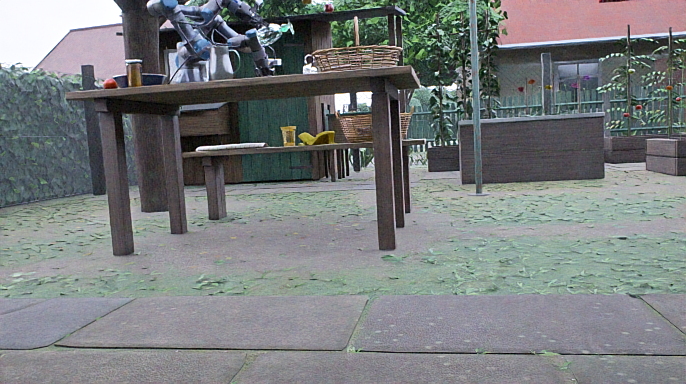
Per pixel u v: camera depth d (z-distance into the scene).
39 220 4.276
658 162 5.242
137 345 1.417
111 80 2.548
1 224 4.169
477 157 4.275
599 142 4.965
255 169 6.825
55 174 6.197
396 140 2.944
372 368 1.190
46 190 5.952
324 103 7.143
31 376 1.256
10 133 5.578
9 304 1.882
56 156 6.224
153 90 2.454
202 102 3.145
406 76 2.367
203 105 6.657
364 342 1.349
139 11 4.269
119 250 2.645
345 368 1.197
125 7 4.243
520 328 1.382
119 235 2.637
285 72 6.644
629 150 6.676
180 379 1.194
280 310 1.636
